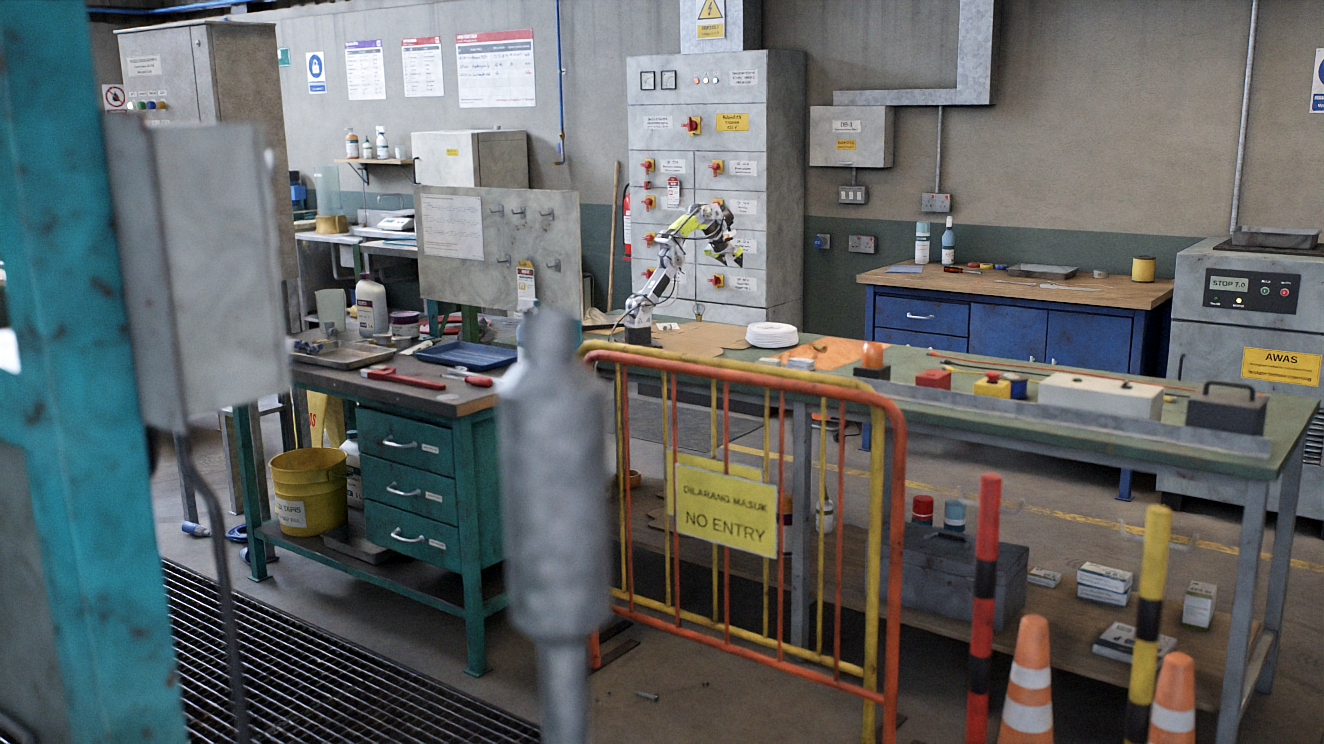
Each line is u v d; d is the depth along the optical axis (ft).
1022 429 8.884
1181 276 13.814
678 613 10.006
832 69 18.381
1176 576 12.611
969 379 10.430
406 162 24.685
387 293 26.826
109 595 5.138
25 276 4.728
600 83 21.459
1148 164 15.665
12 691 6.147
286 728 9.920
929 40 17.260
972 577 9.988
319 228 25.220
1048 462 16.608
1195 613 9.832
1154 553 6.775
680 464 9.597
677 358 9.727
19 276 4.765
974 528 14.146
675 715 9.989
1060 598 10.546
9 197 4.668
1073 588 10.753
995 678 10.500
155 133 4.692
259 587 12.822
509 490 4.002
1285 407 9.301
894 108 17.830
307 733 9.811
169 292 4.839
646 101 19.320
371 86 25.617
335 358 11.795
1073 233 16.511
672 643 11.318
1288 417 9.016
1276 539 9.783
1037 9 16.162
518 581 4.067
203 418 19.889
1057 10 15.993
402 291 26.459
